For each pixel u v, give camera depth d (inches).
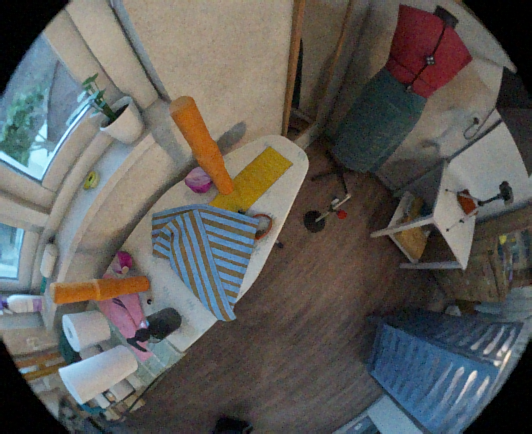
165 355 13.42
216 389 39.13
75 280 12.42
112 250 17.45
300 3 8.65
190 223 16.68
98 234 13.89
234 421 32.12
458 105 15.57
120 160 11.32
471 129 15.96
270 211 17.45
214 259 16.31
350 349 42.74
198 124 7.98
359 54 26.10
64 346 7.74
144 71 9.37
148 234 16.94
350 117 30.92
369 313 45.67
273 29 11.80
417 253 38.53
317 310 46.73
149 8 3.33
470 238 22.85
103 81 7.23
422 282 46.97
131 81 9.13
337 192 55.48
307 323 45.80
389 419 19.21
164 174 18.38
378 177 56.67
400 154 41.65
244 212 17.45
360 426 25.43
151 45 6.27
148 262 16.19
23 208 4.38
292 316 46.46
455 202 25.07
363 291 47.63
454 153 24.60
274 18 10.31
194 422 32.54
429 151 31.77
